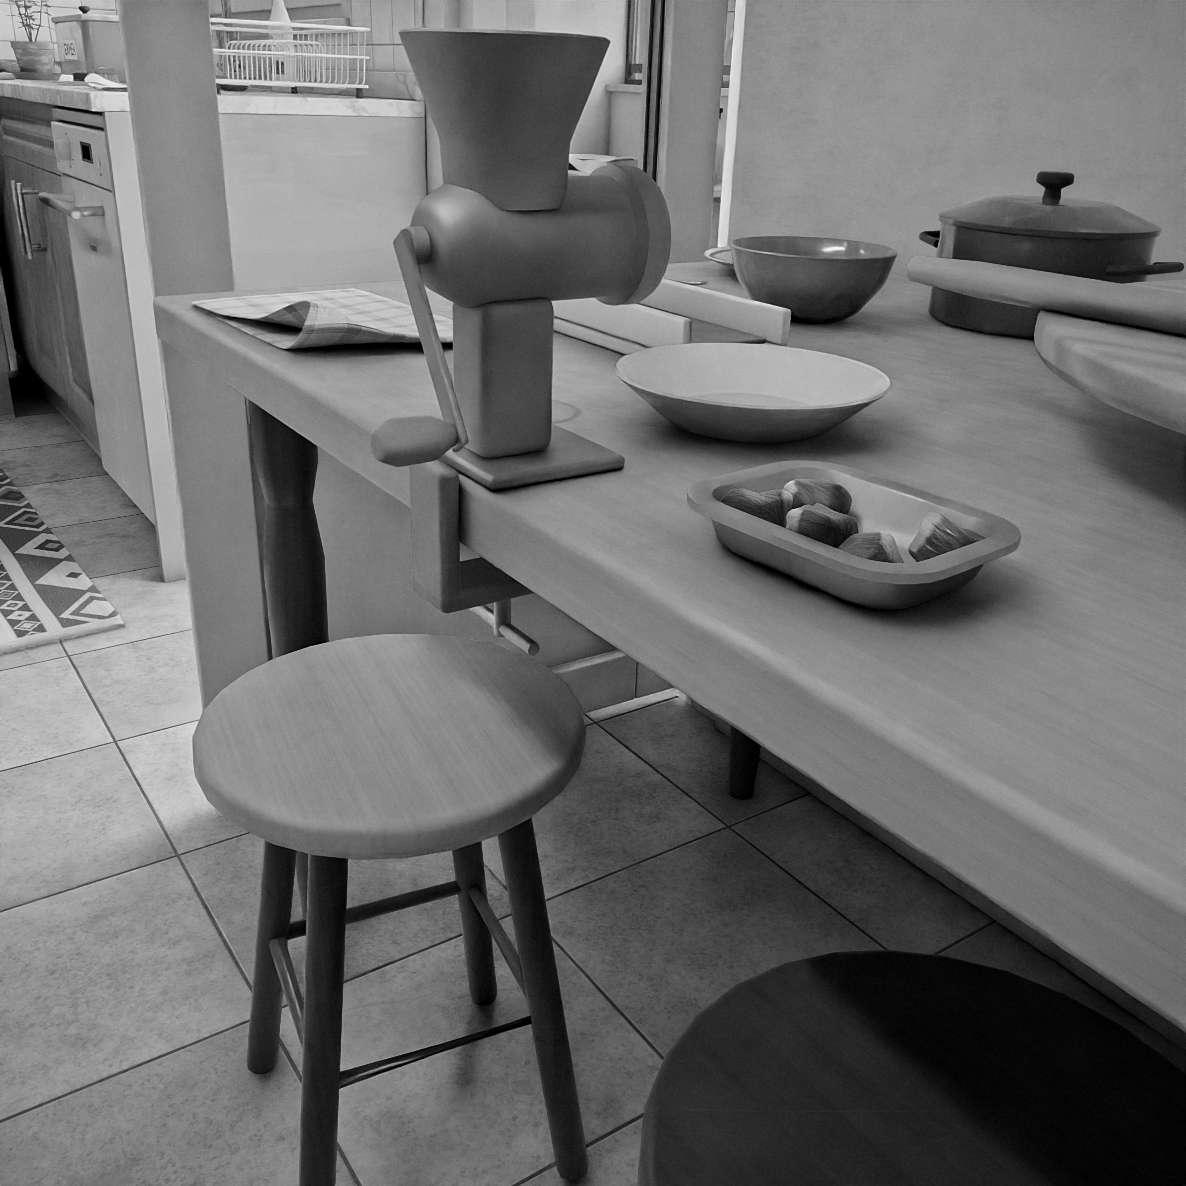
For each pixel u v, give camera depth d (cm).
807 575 46.9
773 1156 56.1
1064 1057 62.6
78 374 270.2
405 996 127.9
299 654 103.0
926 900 146.4
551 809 161.9
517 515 55.4
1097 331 62.7
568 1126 103.2
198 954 132.8
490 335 57.1
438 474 58.5
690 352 76.9
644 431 68.6
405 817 80.8
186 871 146.5
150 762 169.2
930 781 36.3
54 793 161.2
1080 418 75.1
